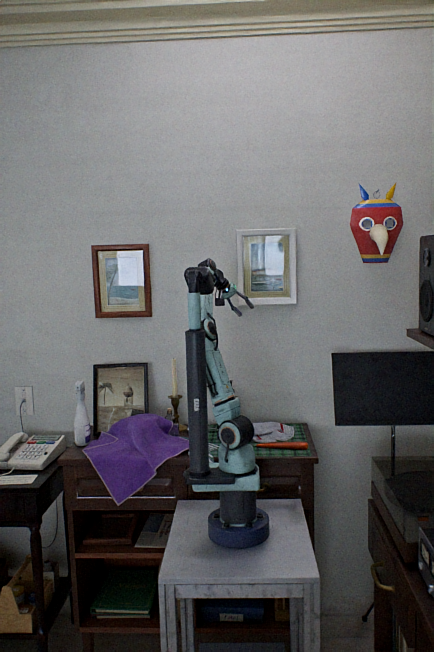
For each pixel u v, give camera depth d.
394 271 2.127
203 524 1.641
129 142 2.122
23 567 2.054
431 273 1.617
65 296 2.203
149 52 2.081
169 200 2.139
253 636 2.179
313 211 2.117
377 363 2.043
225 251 2.151
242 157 2.107
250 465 1.526
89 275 2.189
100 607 2.003
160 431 1.982
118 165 2.134
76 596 1.954
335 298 2.150
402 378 2.026
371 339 2.161
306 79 2.063
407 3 1.966
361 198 2.102
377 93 2.056
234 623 1.965
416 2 1.962
